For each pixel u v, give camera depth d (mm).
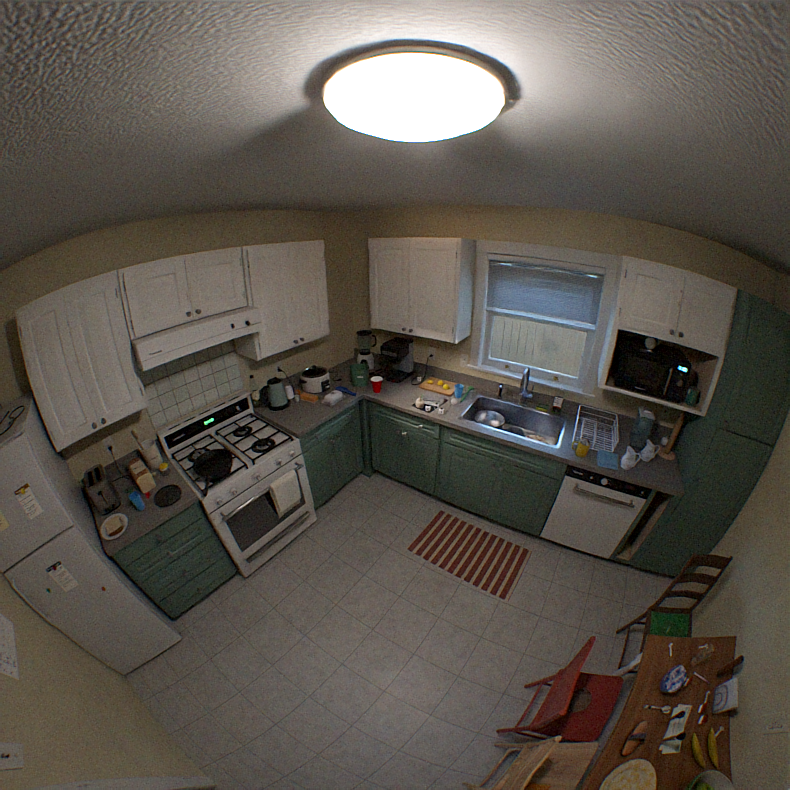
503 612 1631
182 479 1525
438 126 440
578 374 2142
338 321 2973
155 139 413
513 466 1993
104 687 410
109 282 1050
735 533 988
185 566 1420
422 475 2530
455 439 2206
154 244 1409
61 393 926
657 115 269
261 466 1768
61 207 470
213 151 622
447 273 2064
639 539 1697
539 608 1614
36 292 820
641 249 1511
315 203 1934
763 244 566
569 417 2137
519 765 405
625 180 767
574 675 629
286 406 2306
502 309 2257
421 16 190
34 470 592
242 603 1647
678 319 1236
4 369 682
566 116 437
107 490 1169
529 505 2023
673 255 1386
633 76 190
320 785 489
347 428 2510
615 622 1358
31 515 539
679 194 667
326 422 2276
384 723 986
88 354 1040
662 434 1781
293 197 1602
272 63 279
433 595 1798
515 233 1972
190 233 1584
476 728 911
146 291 1237
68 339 922
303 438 2107
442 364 2740
